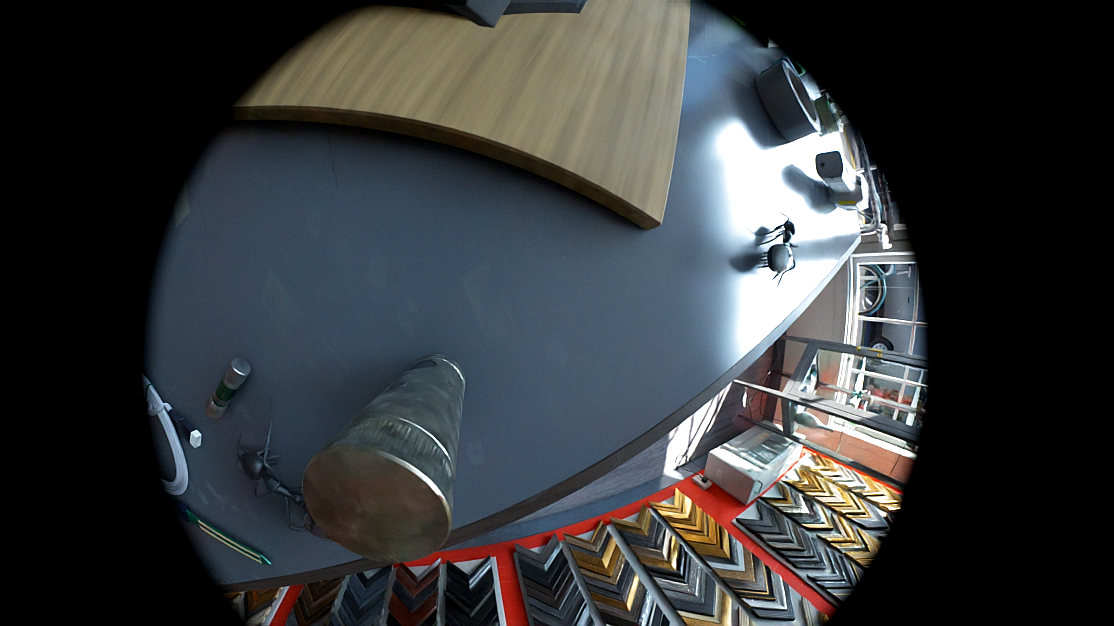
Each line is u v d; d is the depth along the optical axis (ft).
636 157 0.374
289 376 0.340
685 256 0.498
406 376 0.259
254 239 0.272
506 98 0.299
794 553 1.857
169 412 0.226
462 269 0.394
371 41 0.201
